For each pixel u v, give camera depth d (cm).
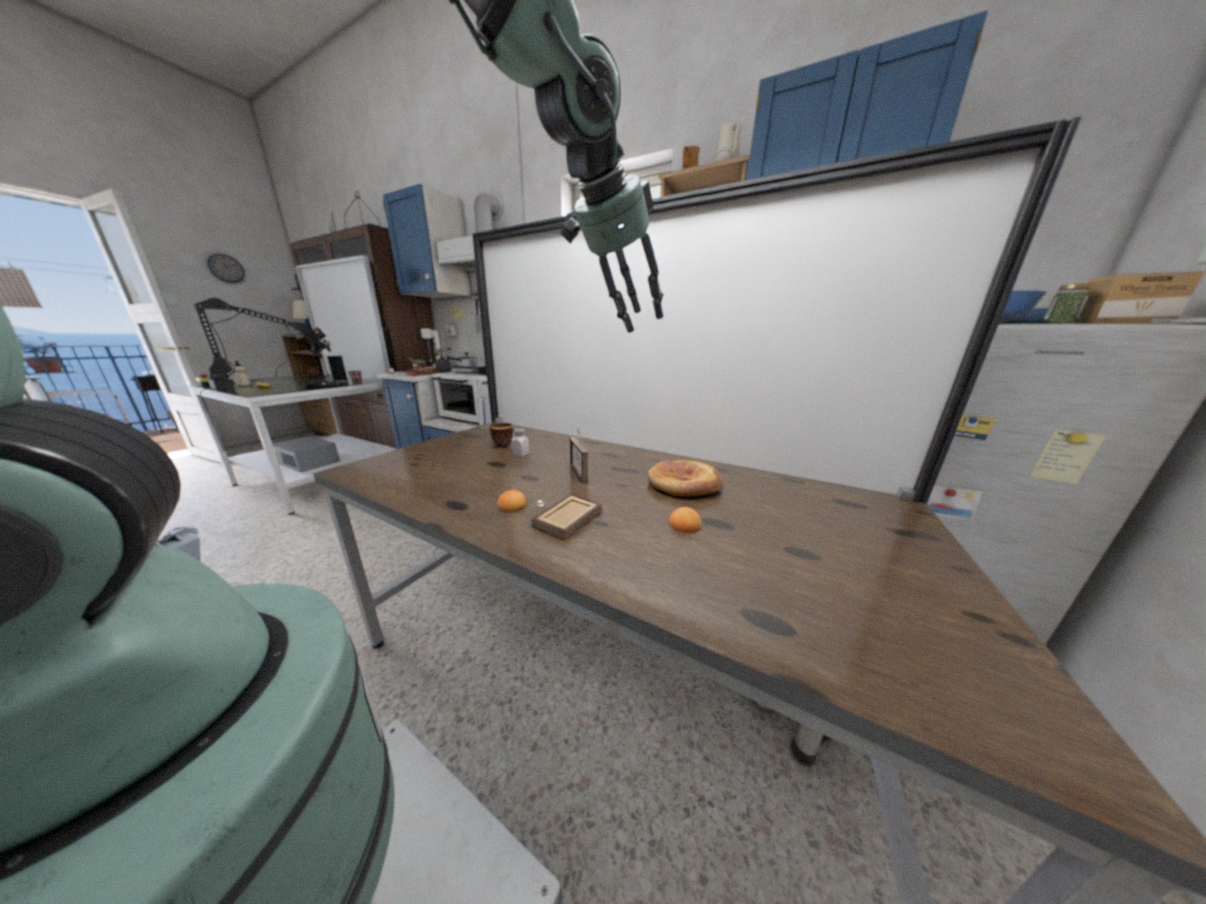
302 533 197.7
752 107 148.6
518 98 196.3
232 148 310.2
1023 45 111.8
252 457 254.1
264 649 29.7
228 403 335.6
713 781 89.8
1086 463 91.1
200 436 300.5
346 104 260.7
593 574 60.3
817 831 80.9
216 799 21.0
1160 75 102.1
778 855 77.1
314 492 248.4
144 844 19.1
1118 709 91.2
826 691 40.9
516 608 145.6
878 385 87.8
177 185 286.6
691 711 106.5
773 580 59.4
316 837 26.0
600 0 163.5
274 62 271.3
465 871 53.9
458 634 132.7
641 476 102.8
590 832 80.3
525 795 86.6
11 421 18.7
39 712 18.0
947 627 50.2
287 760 23.5
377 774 35.3
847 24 128.5
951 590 57.6
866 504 87.2
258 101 310.6
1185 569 83.0
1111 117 108.0
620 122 174.9
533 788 87.9
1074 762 34.3
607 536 71.8
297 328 229.1
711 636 48.2
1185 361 79.0
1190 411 80.7
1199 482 83.4
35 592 17.8
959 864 76.1
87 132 247.3
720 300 100.4
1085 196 114.7
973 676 42.9
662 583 58.4
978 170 69.6
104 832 19.6
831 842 79.2
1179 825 29.9
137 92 262.6
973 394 97.7
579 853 77.0
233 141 310.0
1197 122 98.8
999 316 72.0
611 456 119.5
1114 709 92.1
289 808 23.7
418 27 213.0
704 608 53.1
